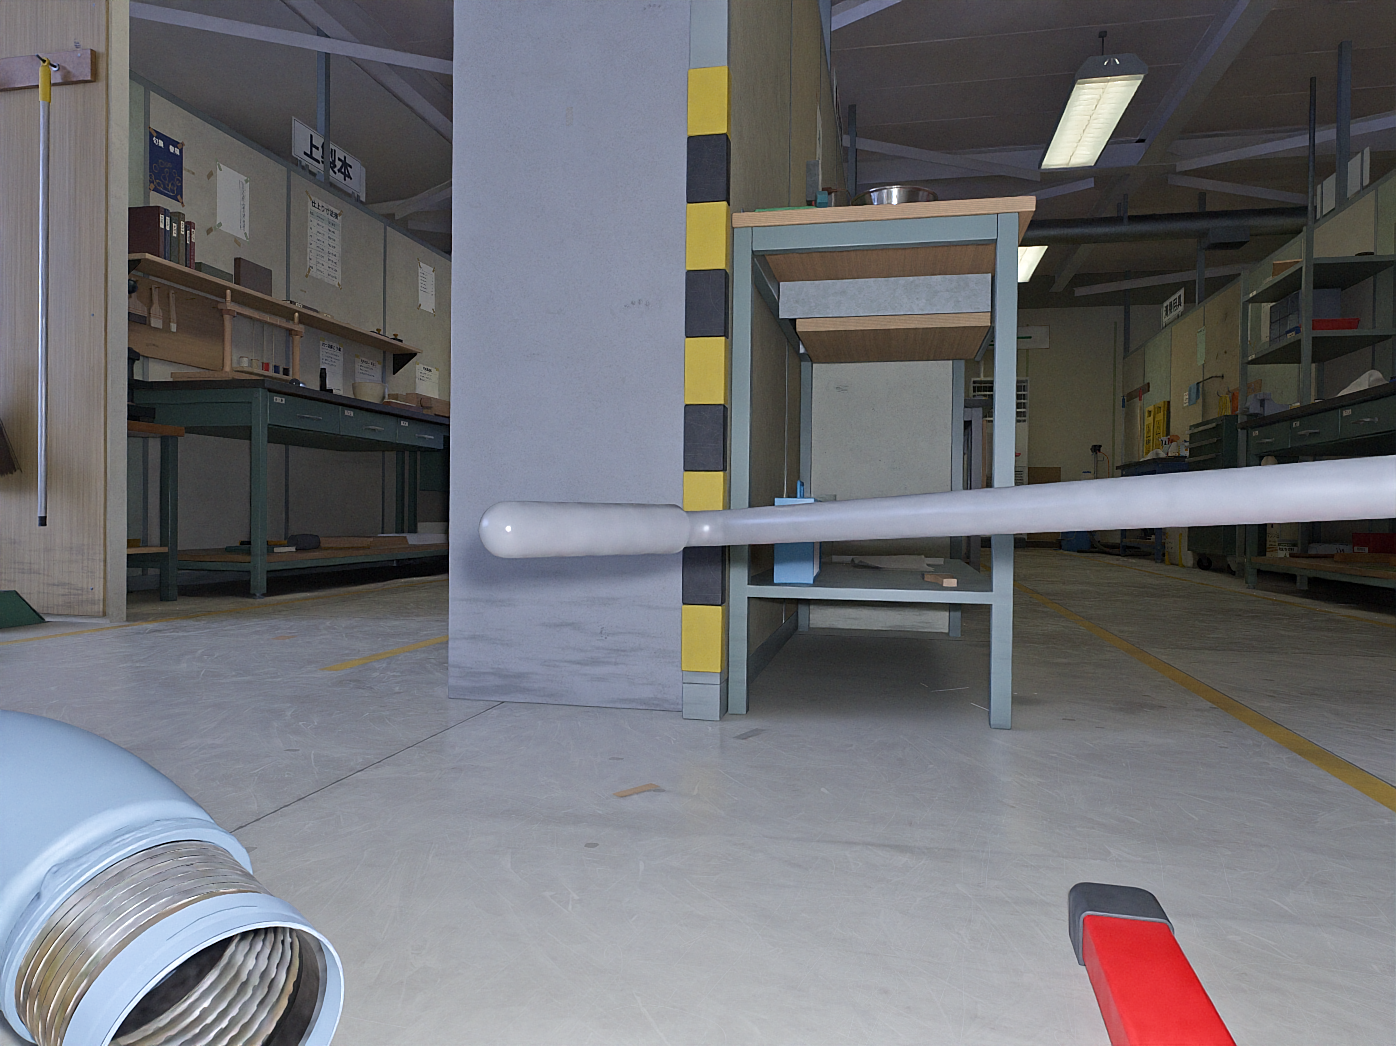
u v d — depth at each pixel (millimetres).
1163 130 5906
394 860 892
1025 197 1452
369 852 912
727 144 1492
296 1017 535
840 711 1591
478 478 1645
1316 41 5151
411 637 2454
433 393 6129
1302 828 1014
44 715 1492
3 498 2749
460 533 1654
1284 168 7017
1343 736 1449
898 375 2711
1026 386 9965
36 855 507
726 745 1349
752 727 1464
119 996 439
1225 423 5514
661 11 1568
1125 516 448
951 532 523
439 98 5878
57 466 2708
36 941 485
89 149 2675
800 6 2577
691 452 1506
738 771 1213
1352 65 5418
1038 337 10189
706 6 1499
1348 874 884
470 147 1644
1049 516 475
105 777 560
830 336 1975
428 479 5778
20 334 2732
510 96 1627
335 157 5049
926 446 2695
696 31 1503
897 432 2712
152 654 2122
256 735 1377
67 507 2701
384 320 5532
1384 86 5682
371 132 6443
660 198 1571
